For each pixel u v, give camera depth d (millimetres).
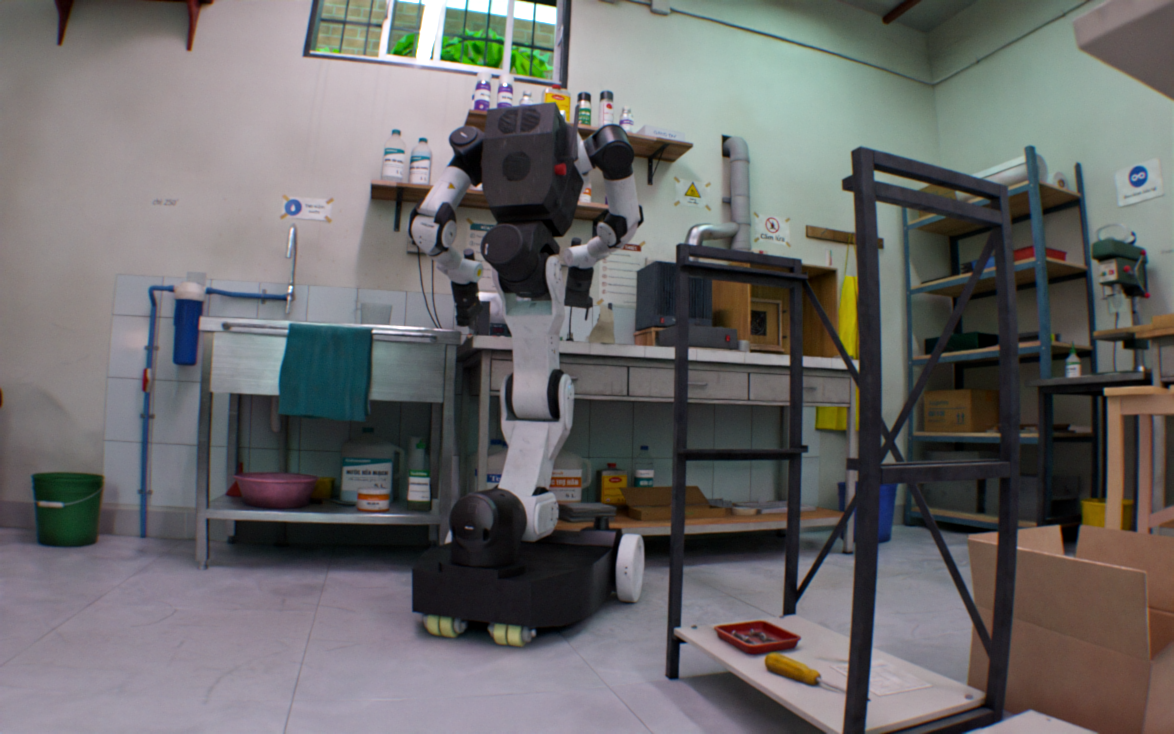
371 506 2227
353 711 1094
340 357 2103
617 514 2670
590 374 2408
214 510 2012
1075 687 937
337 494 2639
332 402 2079
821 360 2668
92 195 2396
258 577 1974
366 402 2147
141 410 2414
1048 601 1010
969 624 1634
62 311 2333
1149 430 1750
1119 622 868
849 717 809
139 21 2484
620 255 3099
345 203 2734
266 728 983
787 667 1045
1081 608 940
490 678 1311
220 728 956
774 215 3382
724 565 2514
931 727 852
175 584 1776
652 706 1194
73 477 2241
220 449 2505
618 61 3178
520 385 1936
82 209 2380
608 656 1477
